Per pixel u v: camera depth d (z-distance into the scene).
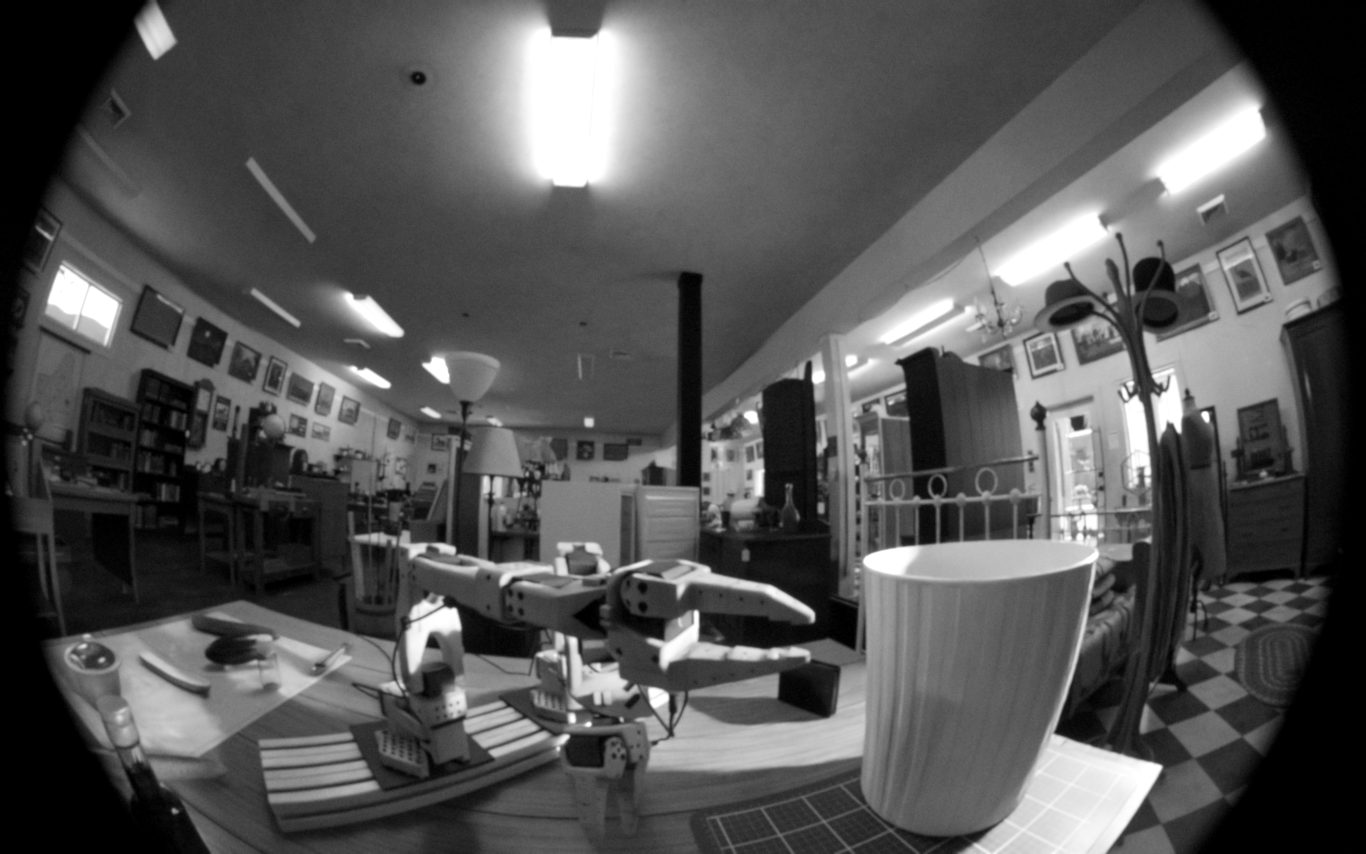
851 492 3.687
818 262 3.560
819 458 9.337
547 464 7.235
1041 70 1.066
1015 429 2.462
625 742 0.234
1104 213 1.717
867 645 0.347
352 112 1.511
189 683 0.182
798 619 0.166
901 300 3.739
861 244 3.196
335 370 6.465
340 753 0.231
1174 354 1.932
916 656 0.262
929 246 2.479
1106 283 2.538
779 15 1.278
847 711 0.500
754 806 0.302
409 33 1.139
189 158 1.044
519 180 2.493
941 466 2.258
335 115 1.475
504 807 0.272
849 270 3.547
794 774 0.357
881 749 0.274
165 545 1.854
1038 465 3.810
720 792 0.334
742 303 4.489
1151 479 0.623
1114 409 2.750
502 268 3.669
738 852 0.231
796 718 0.500
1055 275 2.711
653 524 2.429
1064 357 3.442
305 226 2.398
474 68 1.496
